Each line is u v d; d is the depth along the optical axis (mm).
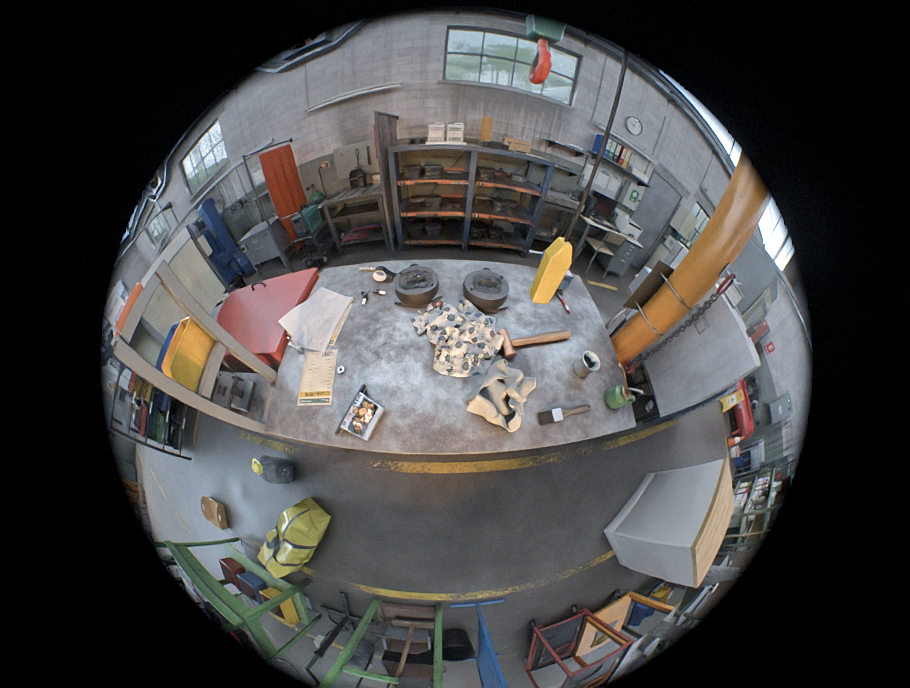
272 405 541
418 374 640
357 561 869
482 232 2236
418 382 628
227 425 1148
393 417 572
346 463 1227
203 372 276
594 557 887
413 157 1663
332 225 1884
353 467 1220
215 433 1064
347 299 771
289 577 610
